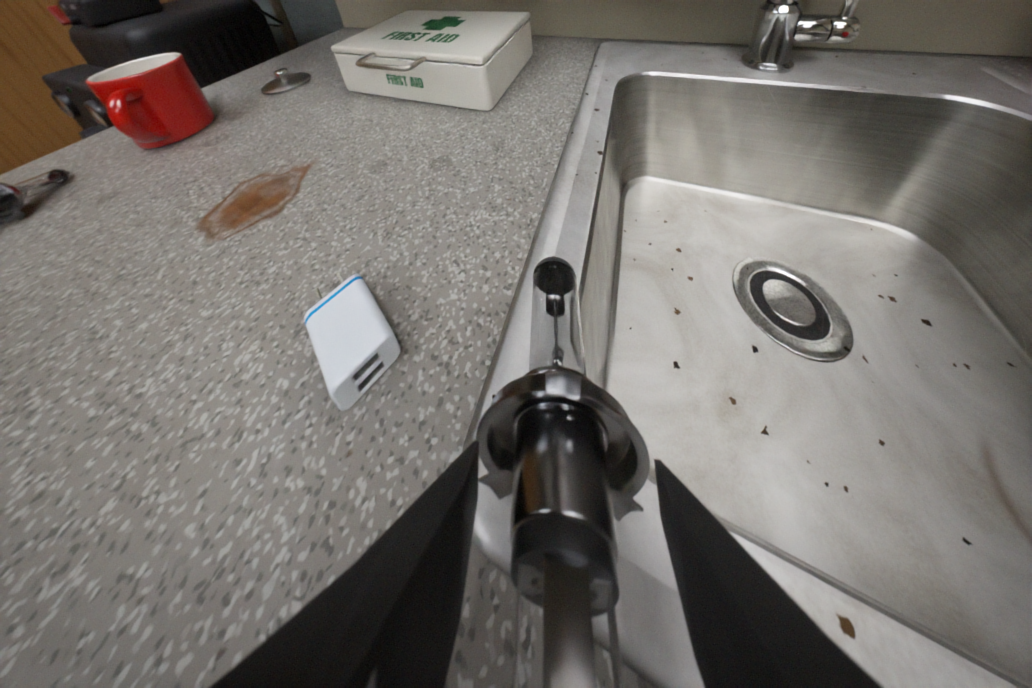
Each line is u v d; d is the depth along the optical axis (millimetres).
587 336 202
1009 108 288
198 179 321
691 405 257
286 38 759
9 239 275
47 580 120
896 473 218
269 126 398
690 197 433
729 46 465
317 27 827
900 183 353
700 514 60
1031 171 275
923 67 361
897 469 220
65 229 279
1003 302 282
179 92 381
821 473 221
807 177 388
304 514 128
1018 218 280
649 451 238
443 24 469
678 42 496
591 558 59
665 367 280
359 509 127
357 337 162
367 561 50
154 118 366
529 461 71
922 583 184
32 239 272
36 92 654
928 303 301
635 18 505
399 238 236
